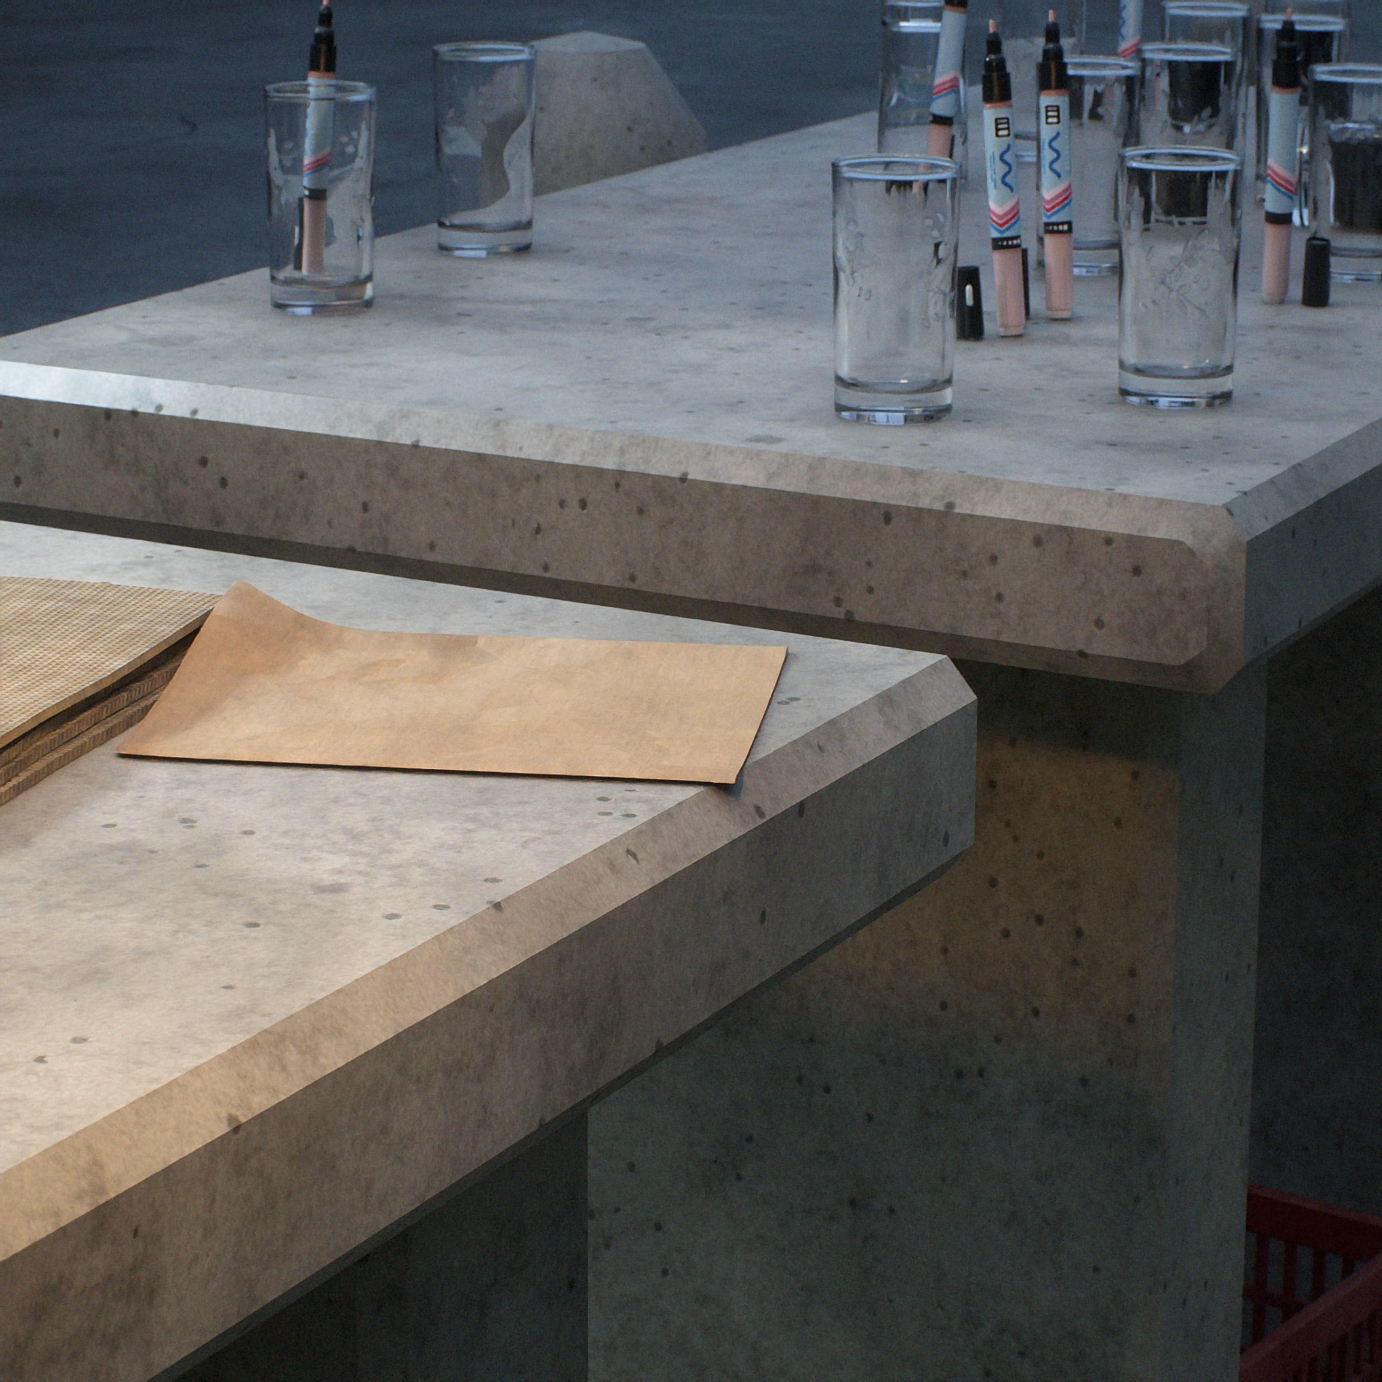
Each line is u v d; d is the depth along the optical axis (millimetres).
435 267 2209
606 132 3210
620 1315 2025
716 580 1758
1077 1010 1868
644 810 1235
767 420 1810
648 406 1839
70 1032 1042
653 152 3222
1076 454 1744
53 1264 951
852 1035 1929
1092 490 1676
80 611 1392
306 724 1321
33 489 1933
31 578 1436
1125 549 1661
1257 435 1787
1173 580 1653
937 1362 1940
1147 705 1823
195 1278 1007
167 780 1263
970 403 1850
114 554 1556
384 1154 1084
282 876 1170
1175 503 1658
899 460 1729
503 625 1453
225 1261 1019
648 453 1770
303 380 1896
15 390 1930
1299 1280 2921
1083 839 1851
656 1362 2019
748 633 1444
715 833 1248
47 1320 951
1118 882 1846
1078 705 1839
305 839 1205
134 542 1575
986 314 2077
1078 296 2132
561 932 1162
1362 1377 2653
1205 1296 1945
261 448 1863
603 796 1249
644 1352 2022
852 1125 1938
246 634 1391
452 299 2111
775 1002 1947
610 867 1198
